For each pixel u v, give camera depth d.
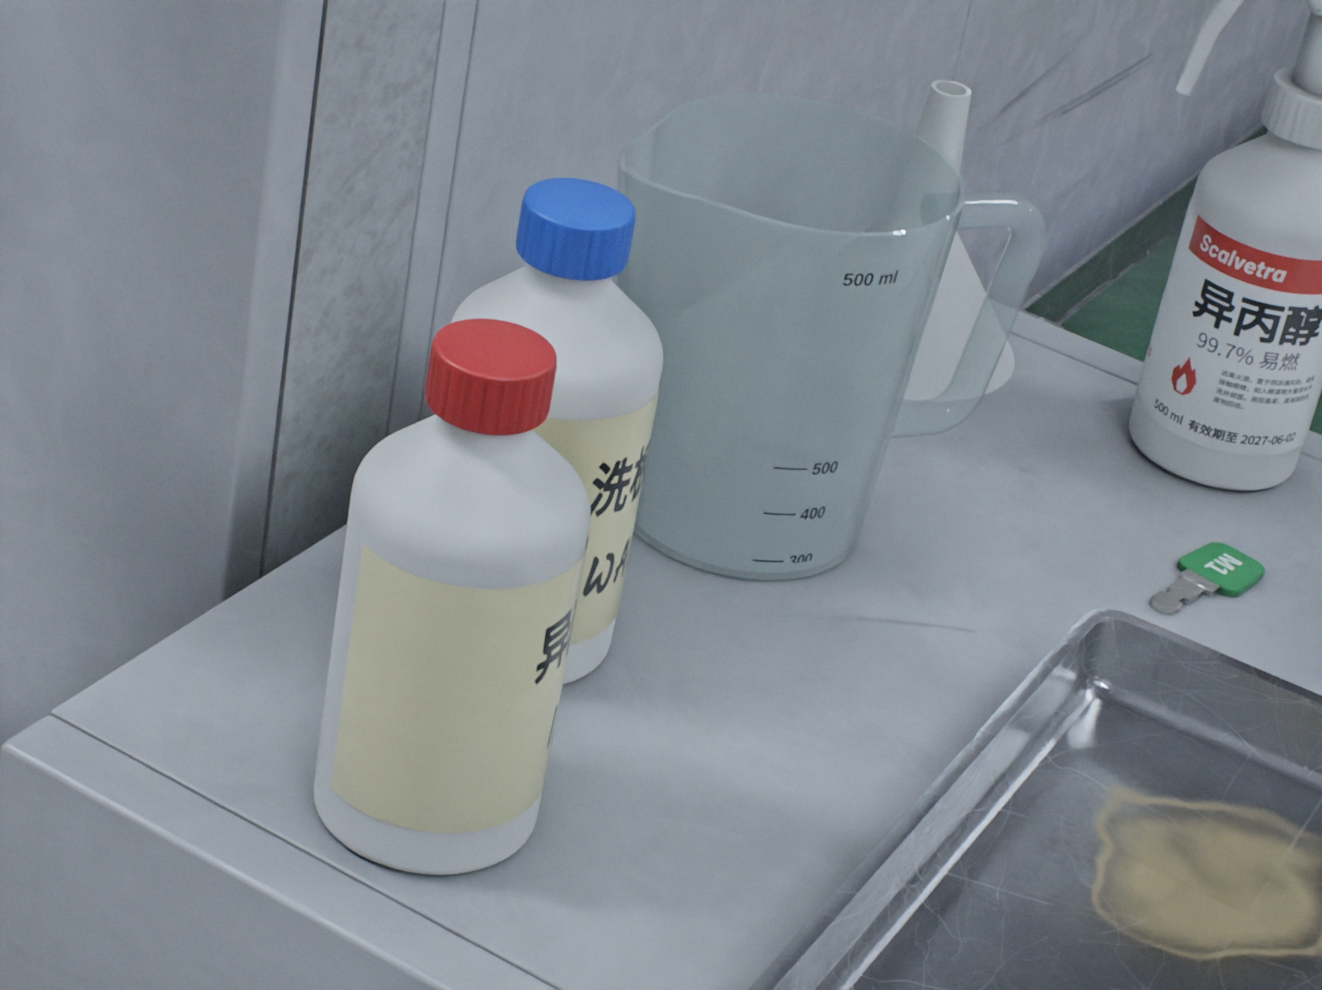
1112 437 1.026
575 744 0.818
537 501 0.715
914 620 0.903
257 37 0.811
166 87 0.835
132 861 0.765
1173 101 1.577
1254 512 0.997
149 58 0.835
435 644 0.718
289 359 0.878
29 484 0.927
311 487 0.921
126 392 0.889
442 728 0.731
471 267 0.956
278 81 0.814
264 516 0.902
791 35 1.104
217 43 0.819
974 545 0.947
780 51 1.101
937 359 1.028
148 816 0.760
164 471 0.893
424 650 0.720
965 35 1.265
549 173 0.977
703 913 0.764
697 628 0.878
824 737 0.841
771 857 0.789
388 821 0.747
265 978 0.755
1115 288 1.366
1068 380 1.058
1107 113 1.484
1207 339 0.981
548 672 0.738
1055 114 1.413
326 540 0.886
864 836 0.804
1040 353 1.073
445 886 0.755
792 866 0.787
